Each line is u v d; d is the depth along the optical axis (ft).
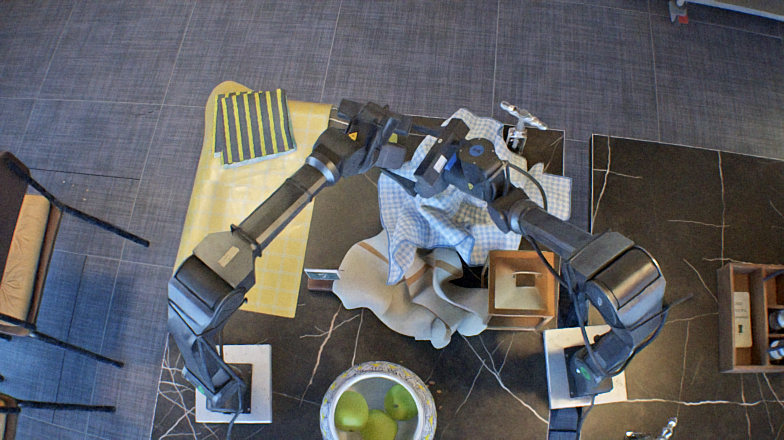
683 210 3.966
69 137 7.179
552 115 6.939
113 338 6.299
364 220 4.052
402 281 3.884
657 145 4.135
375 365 3.366
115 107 7.281
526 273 3.205
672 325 3.712
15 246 4.993
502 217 3.139
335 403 3.263
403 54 7.302
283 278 3.943
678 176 4.050
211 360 2.904
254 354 3.729
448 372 3.698
